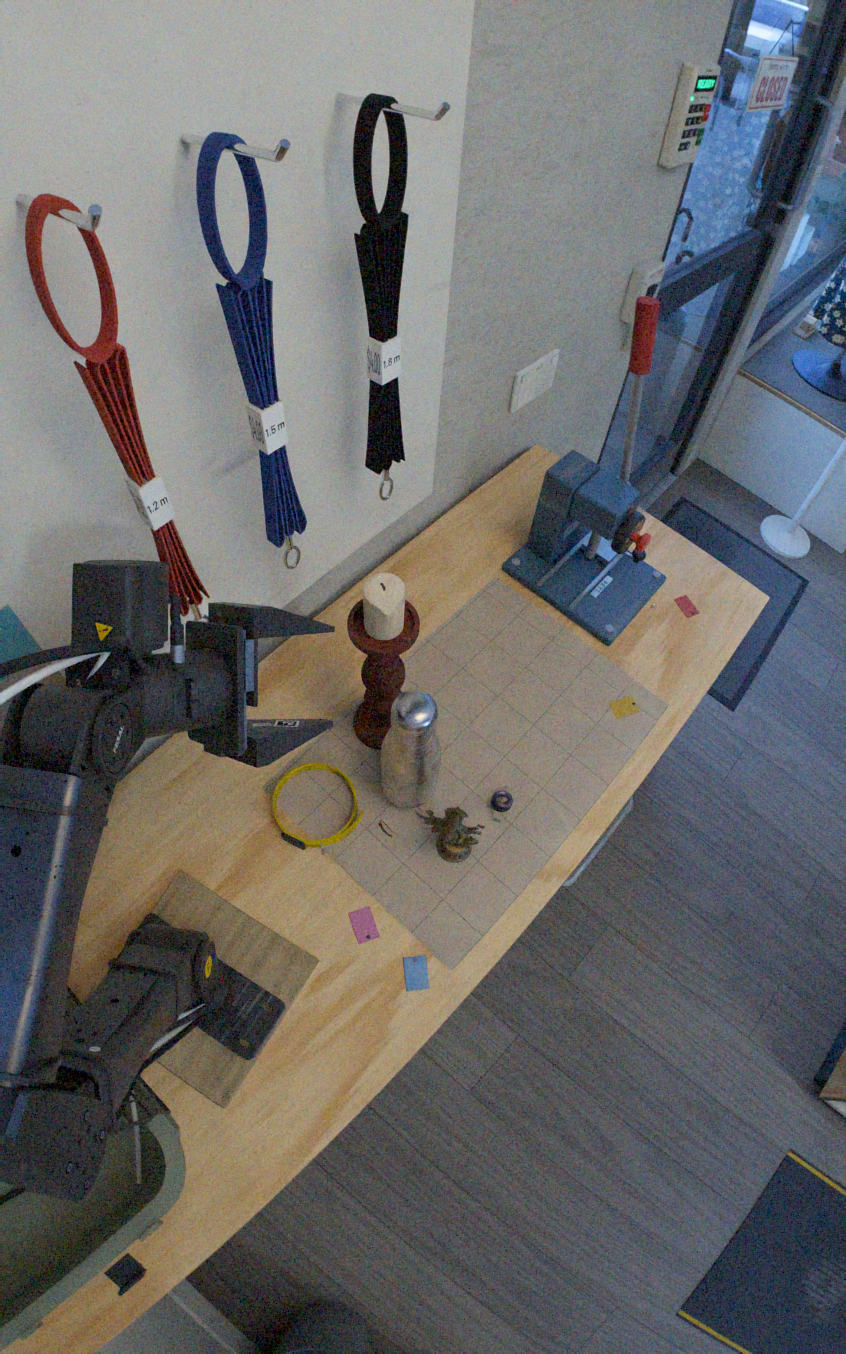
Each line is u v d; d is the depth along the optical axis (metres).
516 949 1.540
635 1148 1.293
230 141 0.327
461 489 1.062
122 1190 0.547
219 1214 0.547
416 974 0.690
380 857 0.757
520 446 1.130
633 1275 1.132
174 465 0.546
